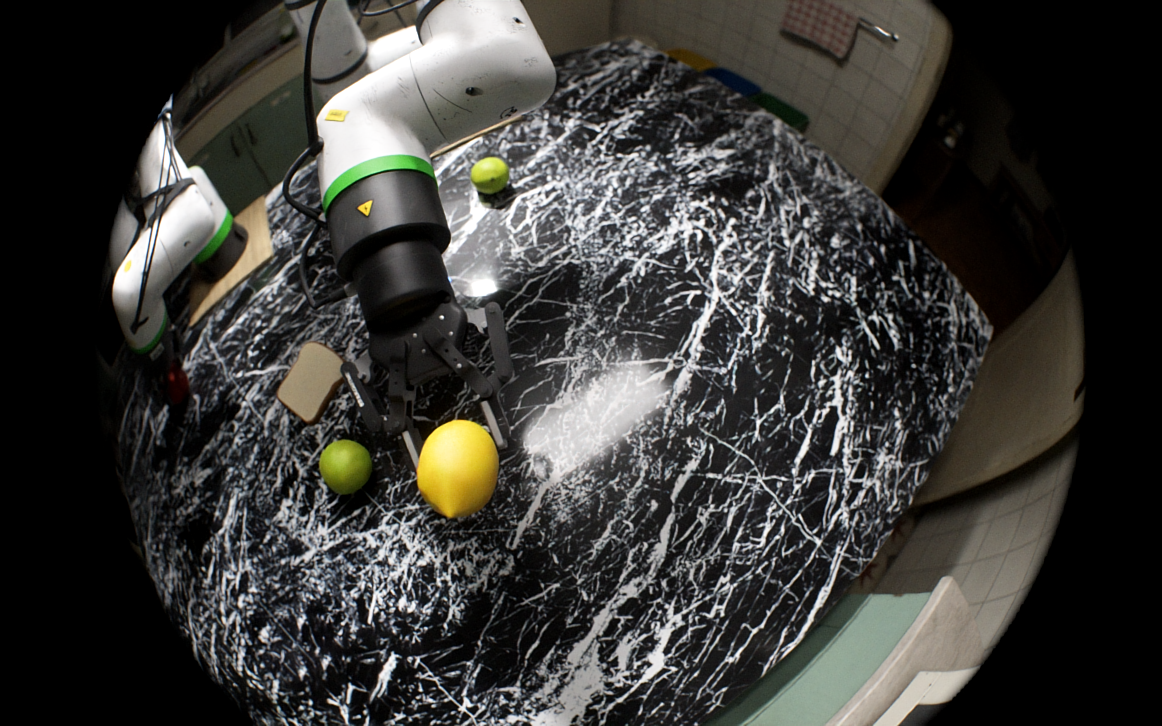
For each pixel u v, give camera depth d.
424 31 0.279
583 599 0.439
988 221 1.916
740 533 0.472
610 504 0.489
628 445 0.521
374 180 0.269
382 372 0.558
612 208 0.695
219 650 0.325
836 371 0.568
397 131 0.284
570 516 0.482
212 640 0.330
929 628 0.280
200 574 0.388
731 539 0.469
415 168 0.290
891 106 1.109
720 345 0.583
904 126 1.111
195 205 0.347
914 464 0.502
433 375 0.310
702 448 0.520
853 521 0.471
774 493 0.493
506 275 0.630
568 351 0.576
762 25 1.316
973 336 0.606
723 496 0.493
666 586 0.445
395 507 0.478
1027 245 1.752
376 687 0.367
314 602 0.410
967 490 0.938
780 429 0.530
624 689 0.388
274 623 0.384
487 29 0.263
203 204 0.366
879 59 0.997
